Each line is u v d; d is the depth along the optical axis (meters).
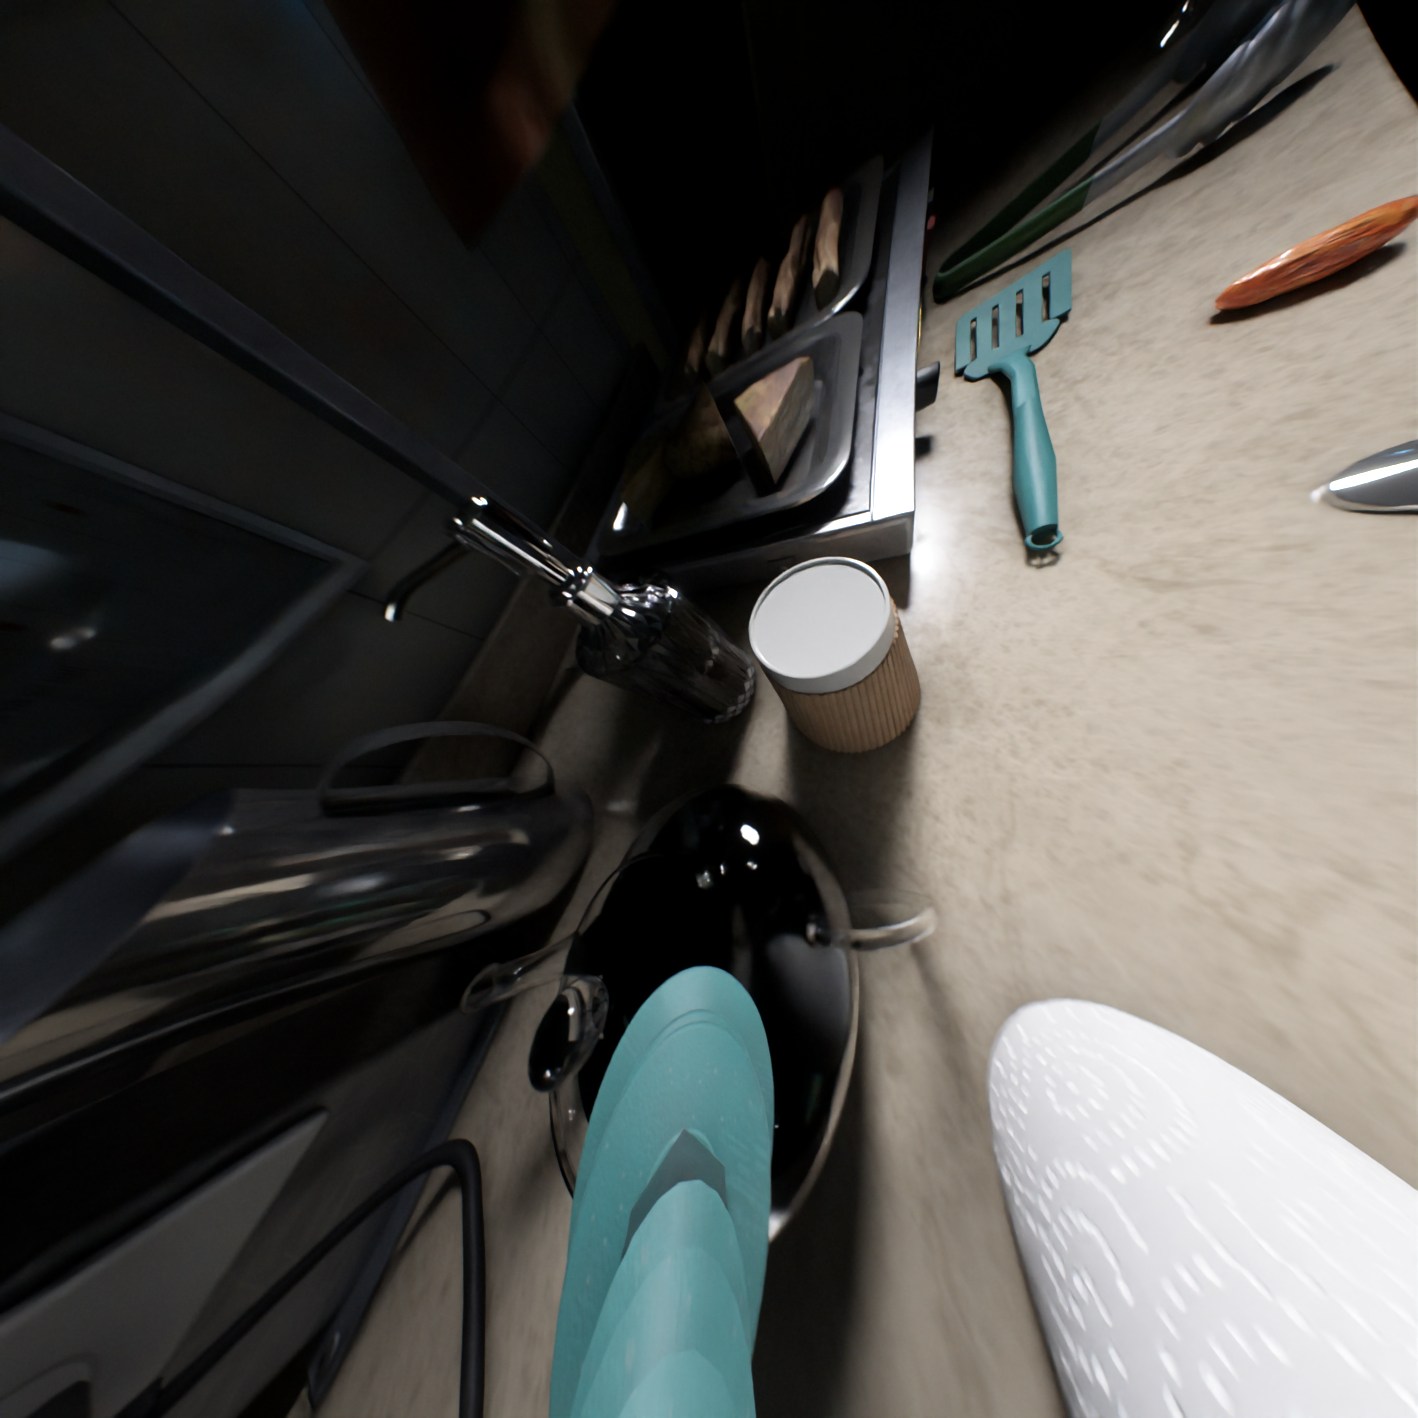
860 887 0.187
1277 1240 0.085
